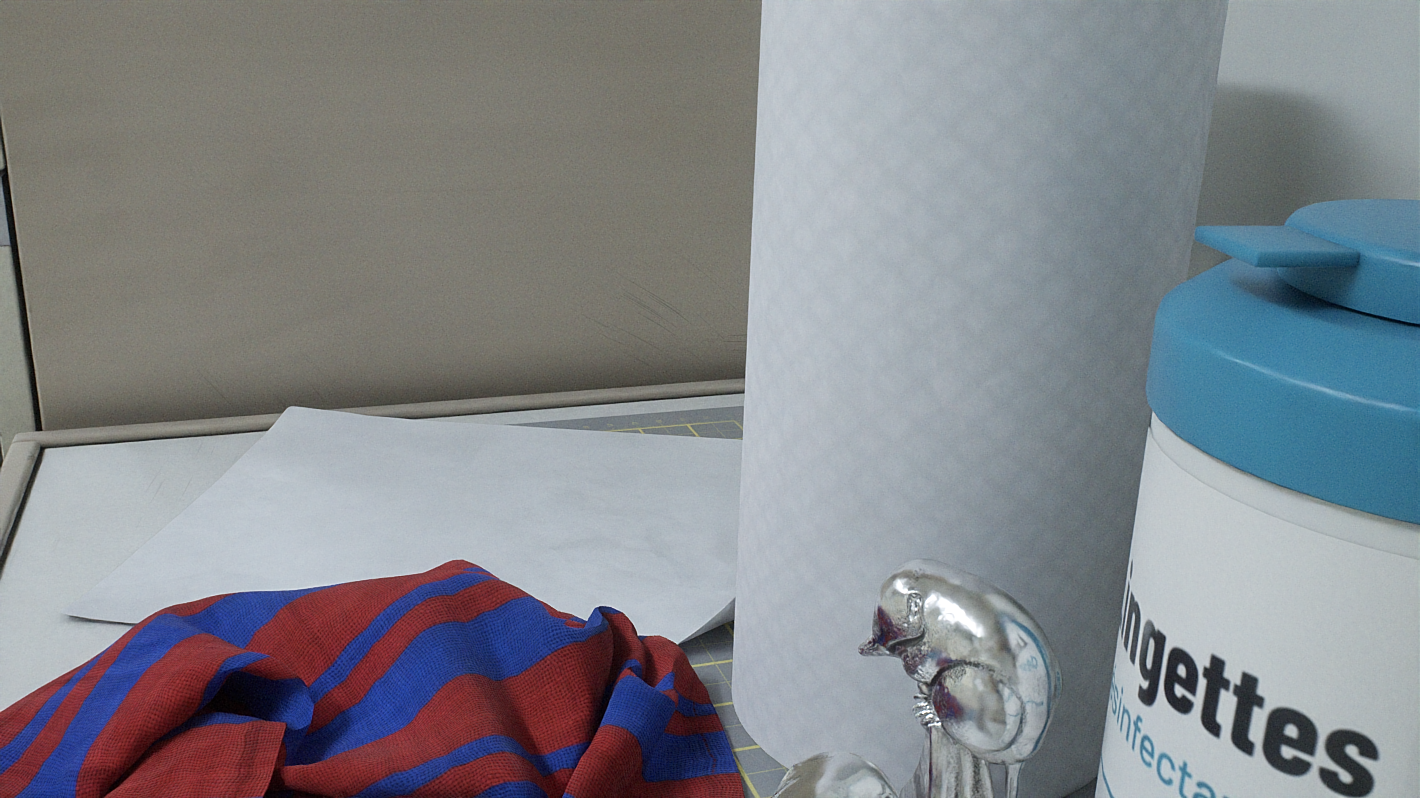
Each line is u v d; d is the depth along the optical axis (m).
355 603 0.413
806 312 0.355
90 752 0.368
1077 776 0.389
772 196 0.362
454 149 0.671
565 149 0.689
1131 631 0.268
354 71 0.644
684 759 0.397
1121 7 0.311
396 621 0.403
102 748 0.367
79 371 0.647
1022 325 0.332
